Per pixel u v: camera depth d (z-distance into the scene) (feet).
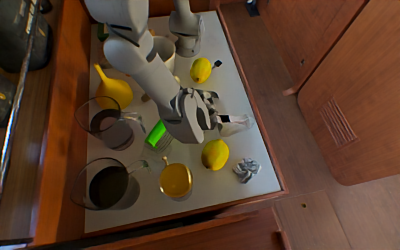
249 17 7.160
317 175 4.785
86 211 1.726
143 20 0.965
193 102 1.372
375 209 4.488
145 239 1.305
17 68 1.699
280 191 1.766
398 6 2.851
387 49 3.090
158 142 2.011
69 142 1.665
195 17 2.138
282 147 5.069
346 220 4.377
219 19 2.809
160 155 1.954
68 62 1.889
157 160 1.932
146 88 1.206
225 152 1.767
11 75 1.751
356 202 4.543
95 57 2.468
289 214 4.403
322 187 4.668
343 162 4.337
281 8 5.913
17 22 1.481
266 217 1.464
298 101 5.526
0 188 0.995
